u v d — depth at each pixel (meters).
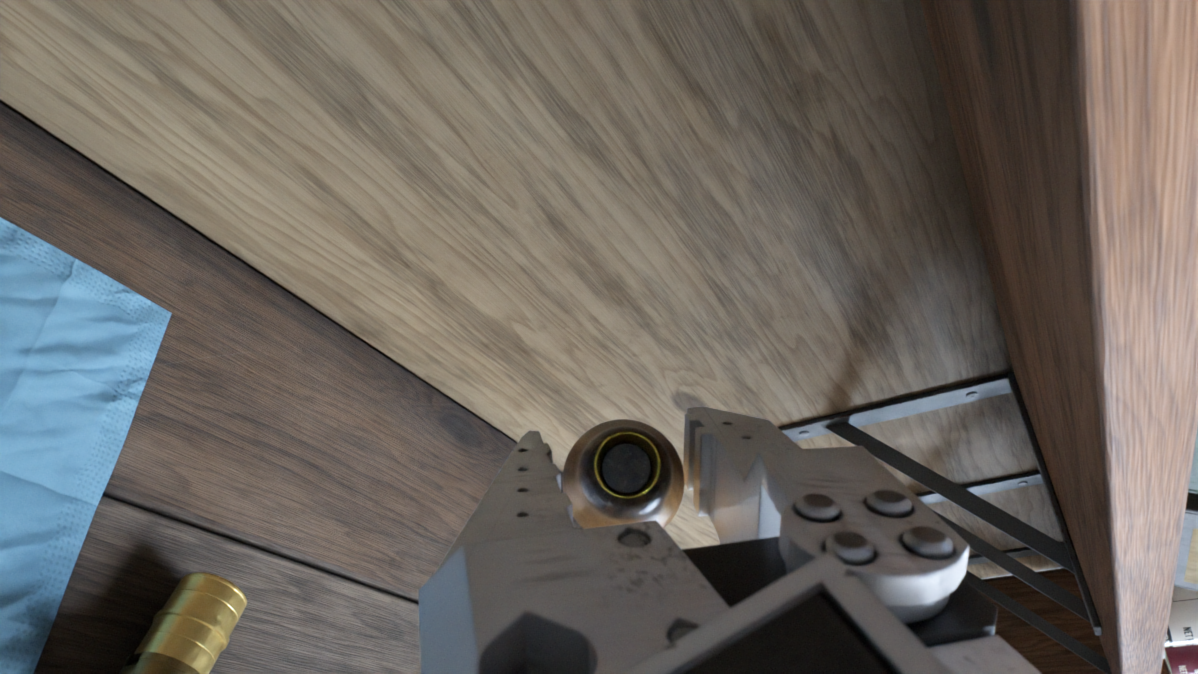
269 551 0.412
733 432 0.159
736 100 0.346
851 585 0.062
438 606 0.095
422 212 0.405
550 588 0.092
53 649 0.307
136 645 0.335
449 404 0.576
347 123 0.355
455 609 0.091
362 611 0.449
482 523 0.122
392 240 0.423
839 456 0.119
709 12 0.309
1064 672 0.917
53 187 0.359
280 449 0.430
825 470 0.115
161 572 0.353
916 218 0.411
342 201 0.398
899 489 0.109
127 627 0.334
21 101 0.344
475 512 0.126
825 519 0.101
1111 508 0.211
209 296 0.418
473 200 0.398
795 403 0.579
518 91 0.341
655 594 0.091
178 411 0.383
